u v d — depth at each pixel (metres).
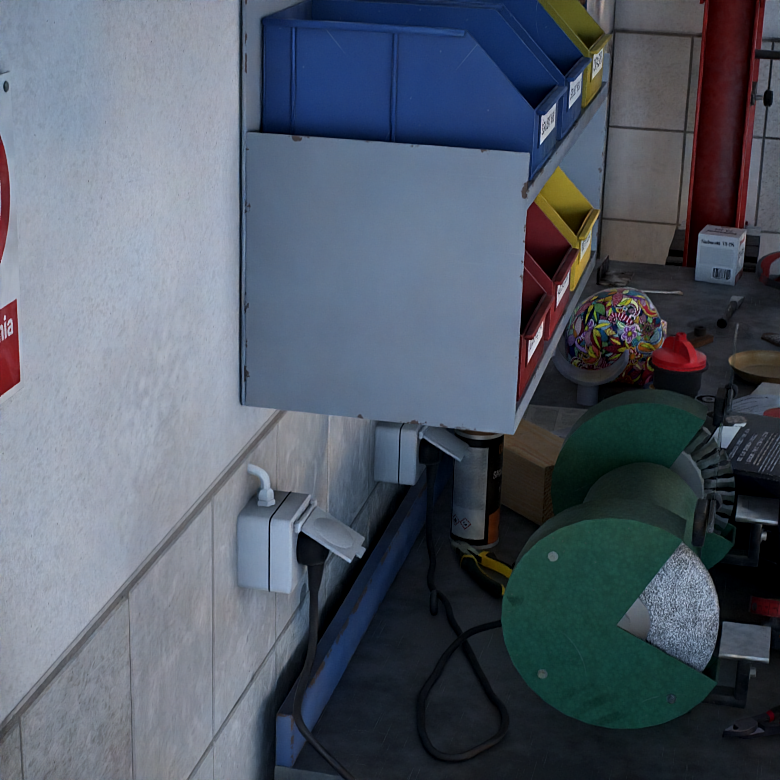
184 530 1.475
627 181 4.604
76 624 1.260
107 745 1.342
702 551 2.085
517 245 1.490
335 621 1.946
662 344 2.878
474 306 1.516
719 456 2.066
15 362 1.099
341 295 1.540
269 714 1.808
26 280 1.115
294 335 1.562
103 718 1.327
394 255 1.518
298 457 1.819
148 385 1.357
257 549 1.626
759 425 2.177
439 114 1.508
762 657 1.722
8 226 1.068
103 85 1.206
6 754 1.154
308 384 1.574
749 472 2.117
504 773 1.771
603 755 1.809
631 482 1.934
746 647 1.741
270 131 1.547
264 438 1.685
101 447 1.273
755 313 3.343
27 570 1.163
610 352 2.858
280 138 1.507
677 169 4.565
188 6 1.357
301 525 1.621
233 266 1.539
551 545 1.744
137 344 1.324
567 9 1.970
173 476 1.438
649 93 4.519
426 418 1.559
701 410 2.059
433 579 2.181
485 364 1.530
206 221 1.454
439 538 2.313
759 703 1.920
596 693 1.785
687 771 1.784
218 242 1.491
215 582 1.576
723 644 1.746
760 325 3.269
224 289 1.521
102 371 1.259
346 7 1.646
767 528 2.162
